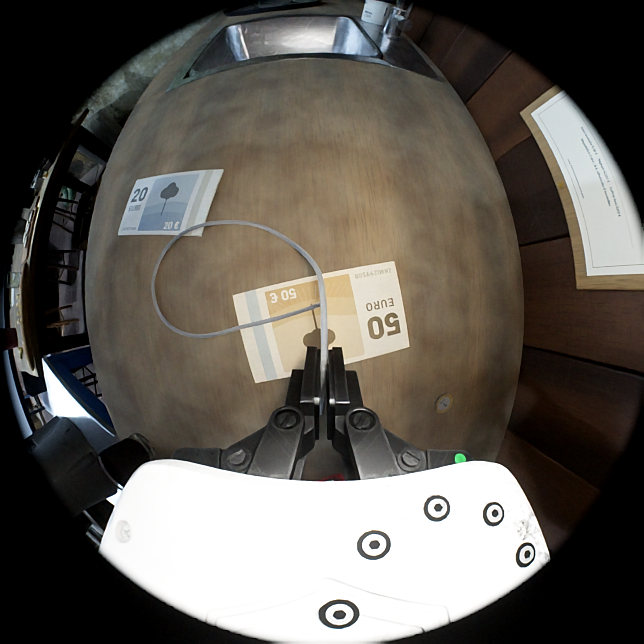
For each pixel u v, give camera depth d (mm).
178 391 154
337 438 65
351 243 158
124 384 146
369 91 144
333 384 76
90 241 126
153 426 153
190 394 155
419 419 177
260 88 132
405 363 170
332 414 70
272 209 150
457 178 162
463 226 166
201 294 150
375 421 61
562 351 126
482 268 172
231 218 147
